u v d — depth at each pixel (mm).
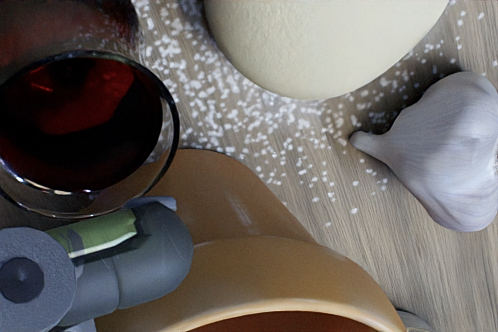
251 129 460
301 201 492
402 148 448
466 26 458
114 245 165
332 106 465
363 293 366
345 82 404
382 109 473
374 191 500
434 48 461
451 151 431
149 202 171
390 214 511
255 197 421
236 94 448
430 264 539
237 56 396
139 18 415
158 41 423
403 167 450
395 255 529
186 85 438
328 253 377
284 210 428
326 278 360
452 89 441
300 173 481
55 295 159
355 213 505
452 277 549
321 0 372
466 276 552
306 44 385
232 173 439
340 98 463
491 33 464
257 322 481
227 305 338
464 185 445
